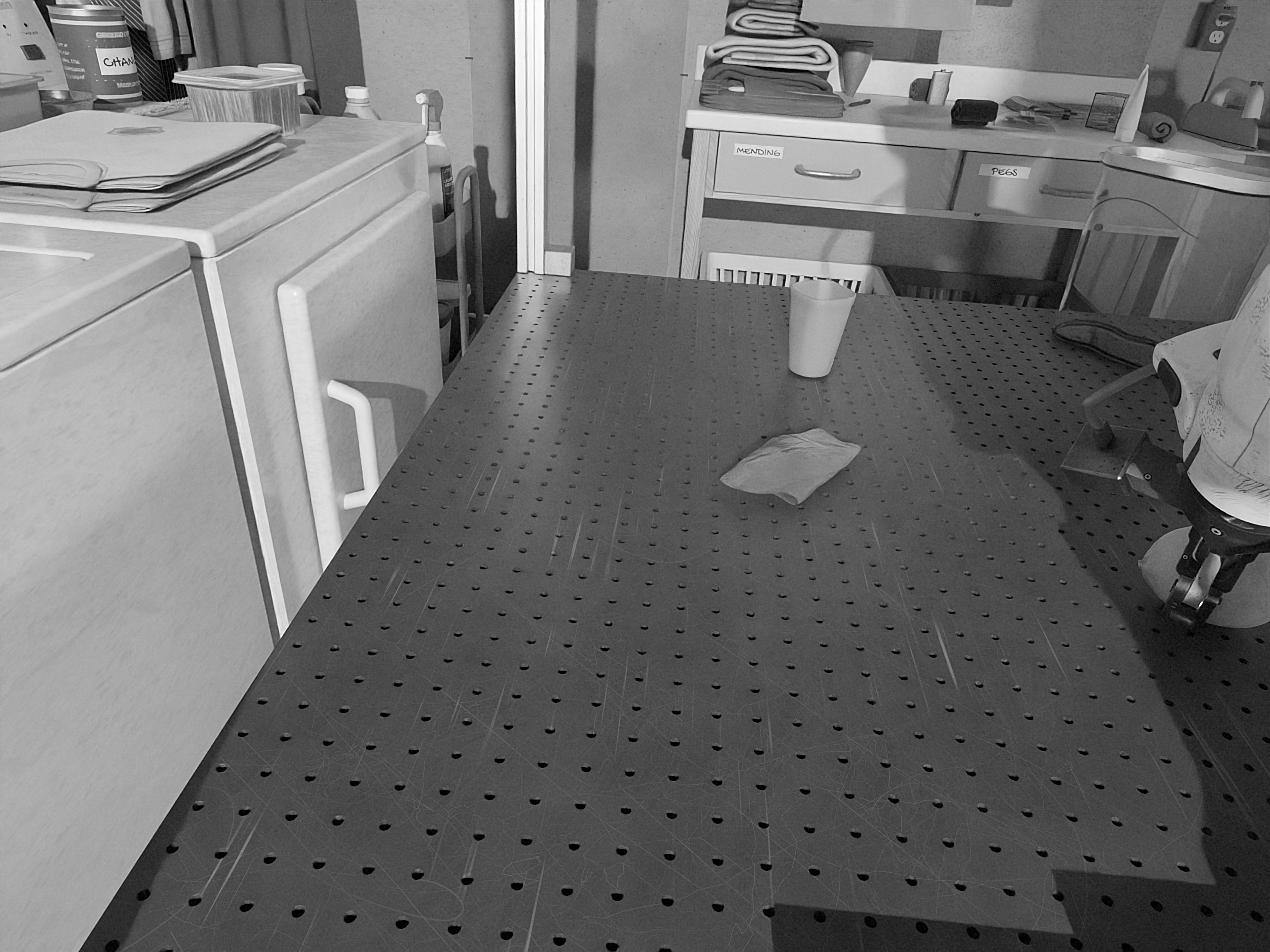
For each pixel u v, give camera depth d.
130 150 0.946
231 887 0.409
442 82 2.404
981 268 2.538
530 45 1.091
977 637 0.603
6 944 0.645
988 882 0.437
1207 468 0.466
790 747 0.505
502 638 0.571
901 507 0.747
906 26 1.866
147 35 1.432
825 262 2.452
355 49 2.379
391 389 1.250
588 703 0.525
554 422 0.843
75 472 0.668
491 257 2.654
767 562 0.664
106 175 0.847
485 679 0.537
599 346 1.019
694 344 1.043
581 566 0.644
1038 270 2.526
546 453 0.789
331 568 0.623
